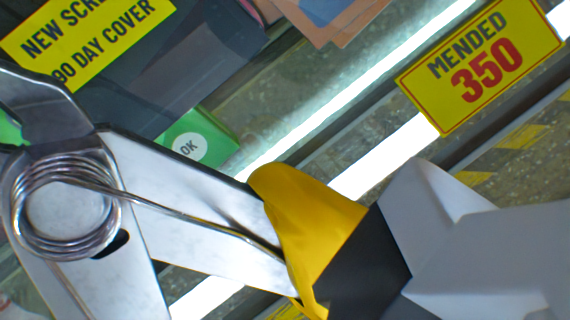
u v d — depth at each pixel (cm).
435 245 8.6
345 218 12.1
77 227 11.3
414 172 9.6
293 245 11.9
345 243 10.1
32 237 11.3
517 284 7.2
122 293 12.1
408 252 8.9
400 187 9.7
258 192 12.0
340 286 9.7
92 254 11.3
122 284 12.1
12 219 10.8
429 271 8.4
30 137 11.2
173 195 11.9
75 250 11.3
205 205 12.0
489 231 7.9
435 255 8.5
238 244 12.4
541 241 7.2
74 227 11.3
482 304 7.8
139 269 12.0
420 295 8.4
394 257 9.1
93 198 11.1
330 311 9.6
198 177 11.8
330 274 10.0
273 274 12.7
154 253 12.2
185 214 11.5
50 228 11.2
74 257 11.3
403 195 9.6
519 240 7.5
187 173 11.8
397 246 9.2
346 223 12.1
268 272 12.7
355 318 9.1
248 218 12.2
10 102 10.8
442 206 8.9
